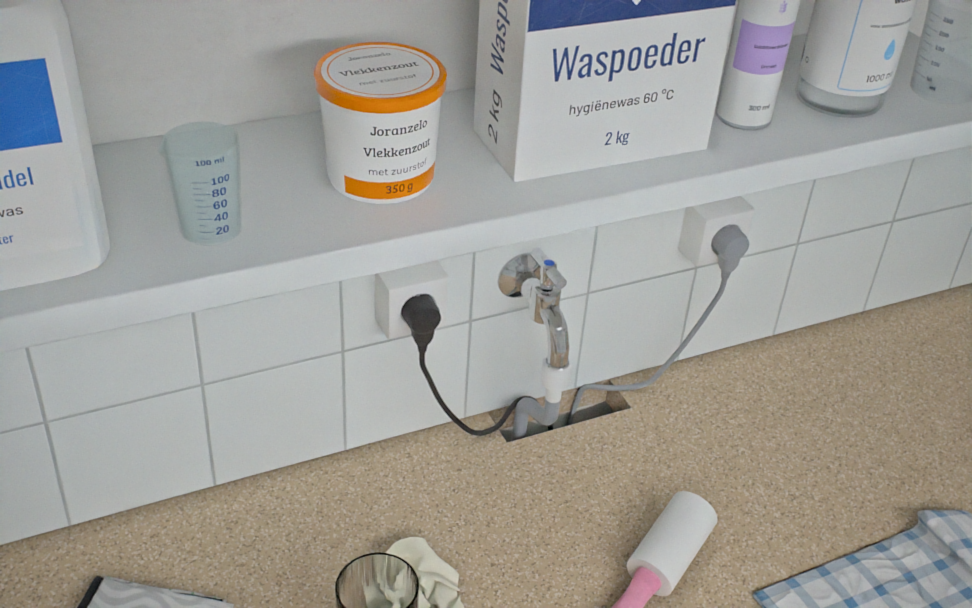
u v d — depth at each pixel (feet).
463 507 4.110
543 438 4.415
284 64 3.304
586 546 3.998
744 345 4.943
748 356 4.885
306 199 3.034
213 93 3.265
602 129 3.170
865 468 4.386
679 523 3.840
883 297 5.182
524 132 3.073
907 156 3.564
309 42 3.297
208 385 3.843
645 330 4.627
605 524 4.083
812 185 4.536
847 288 5.030
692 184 3.241
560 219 3.107
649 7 2.992
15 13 2.309
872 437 4.526
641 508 4.154
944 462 4.438
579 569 3.915
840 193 4.636
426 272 3.839
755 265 4.678
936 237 5.081
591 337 4.515
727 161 3.318
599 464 4.320
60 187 2.539
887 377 4.826
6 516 3.811
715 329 4.813
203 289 2.751
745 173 3.306
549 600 3.805
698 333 4.781
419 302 3.793
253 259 2.805
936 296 5.311
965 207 5.040
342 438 4.258
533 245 4.094
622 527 4.077
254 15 3.181
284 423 4.090
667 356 4.785
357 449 4.313
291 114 3.407
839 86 3.497
